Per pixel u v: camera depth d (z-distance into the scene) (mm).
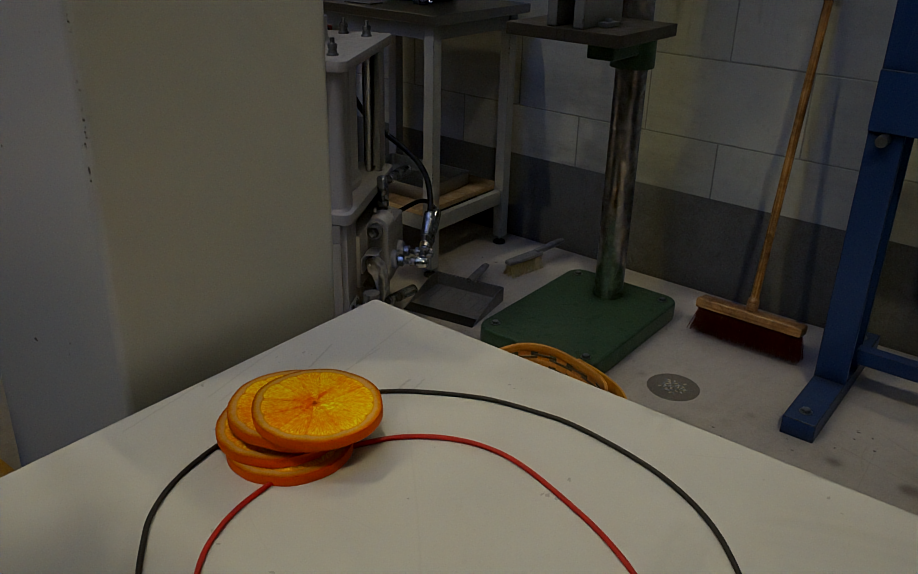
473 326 2524
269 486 462
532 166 3068
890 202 2070
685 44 2574
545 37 2033
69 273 545
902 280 2386
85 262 526
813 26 2331
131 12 482
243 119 565
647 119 2729
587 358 2243
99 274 519
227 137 558
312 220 641
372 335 626
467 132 3212
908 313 2402
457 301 2669
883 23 2222
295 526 435
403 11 2524
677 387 2232
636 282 2846
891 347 2461
